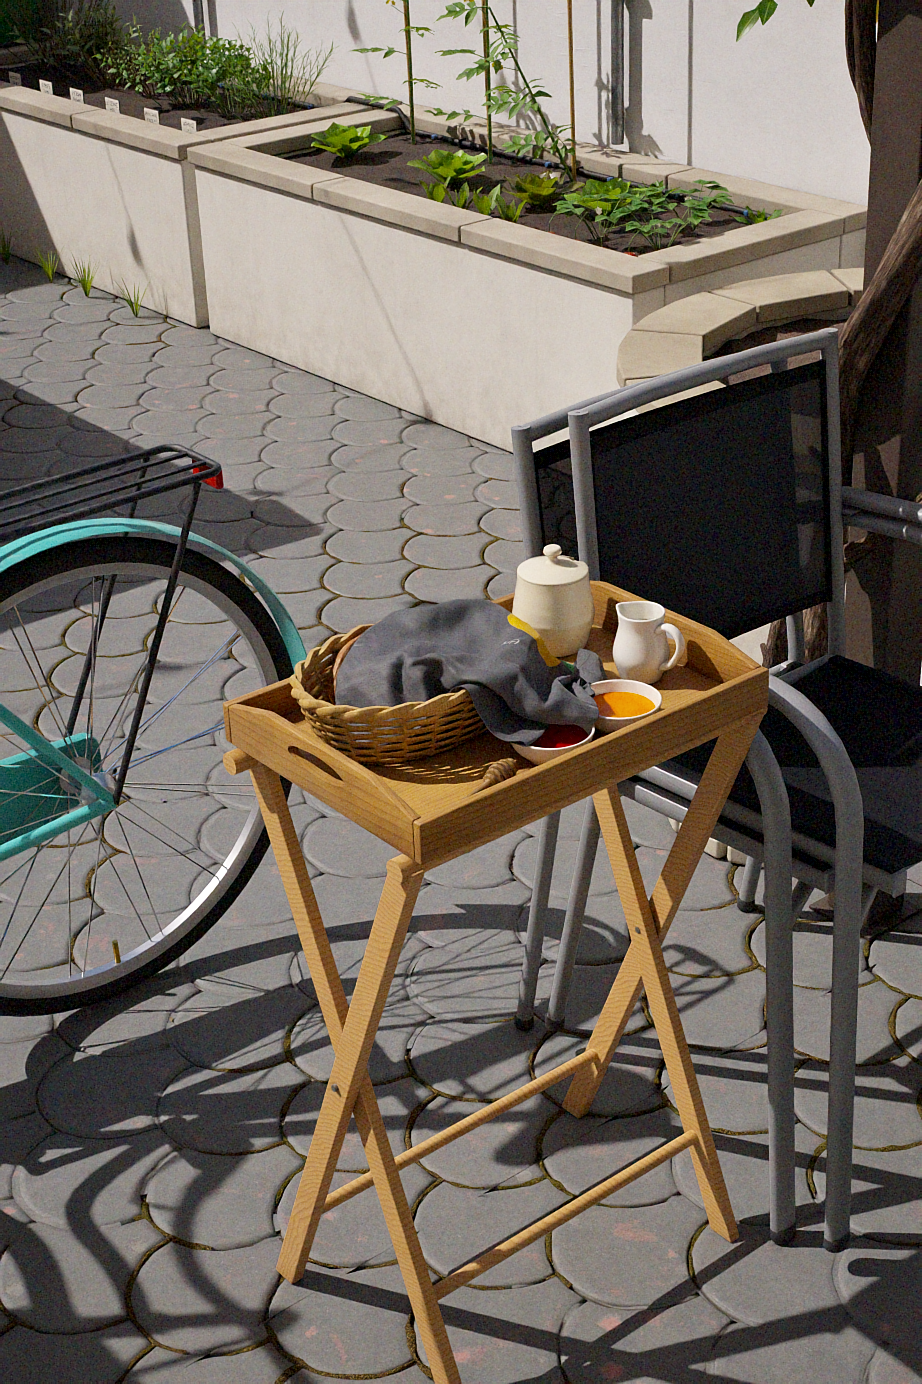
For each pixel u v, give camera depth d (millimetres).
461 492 4514
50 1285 2391
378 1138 2135
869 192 2534
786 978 2268
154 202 5585
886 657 2769
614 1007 2477
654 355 3889
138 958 2888
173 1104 2676
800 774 2429
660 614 2127
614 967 2915
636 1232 2436
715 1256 2397
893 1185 2494
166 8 6596
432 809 1928
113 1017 2848
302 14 6040
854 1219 2443
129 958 2883
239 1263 2413
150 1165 2572
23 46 6739
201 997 2883
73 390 5207
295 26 6086
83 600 4077
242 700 2062
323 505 4475
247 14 6257
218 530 4370
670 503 2456
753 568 2583
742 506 2543
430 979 2903
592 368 4391
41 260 6004
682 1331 2294
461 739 2022
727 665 2117
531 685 2014
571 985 2880
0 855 2616
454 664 1994
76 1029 2827
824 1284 2351
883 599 2736
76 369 5355
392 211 4744
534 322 4492
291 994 2882
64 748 2738
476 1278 2378
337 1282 2380
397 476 4612
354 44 5892
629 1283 2363
